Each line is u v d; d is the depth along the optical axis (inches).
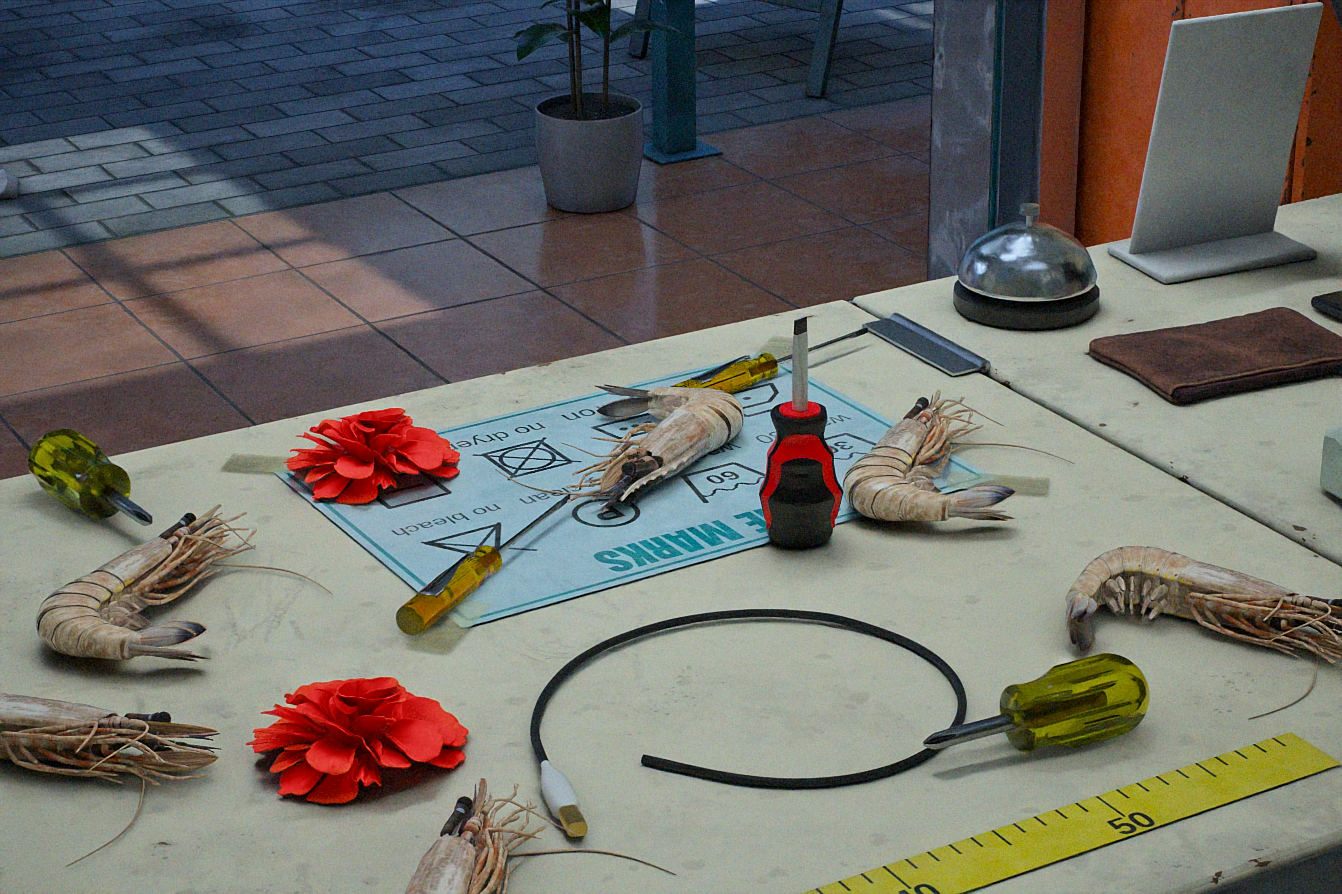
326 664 45.76
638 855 39.99
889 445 51.65
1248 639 45.73
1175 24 60.63
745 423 55.19
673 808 41.22
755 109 204.14
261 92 210.55
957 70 126.13
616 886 39.22
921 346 58.93
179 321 163.18
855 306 61.75
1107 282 62.90
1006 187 126.01
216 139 198.81
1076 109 122.48
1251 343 57.91
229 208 183.52
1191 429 54.69
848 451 53.78
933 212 130.41
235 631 46.95
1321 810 40.90
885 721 43.65
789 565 49.08
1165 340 58.21
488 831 38.90
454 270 171.08
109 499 50.68
